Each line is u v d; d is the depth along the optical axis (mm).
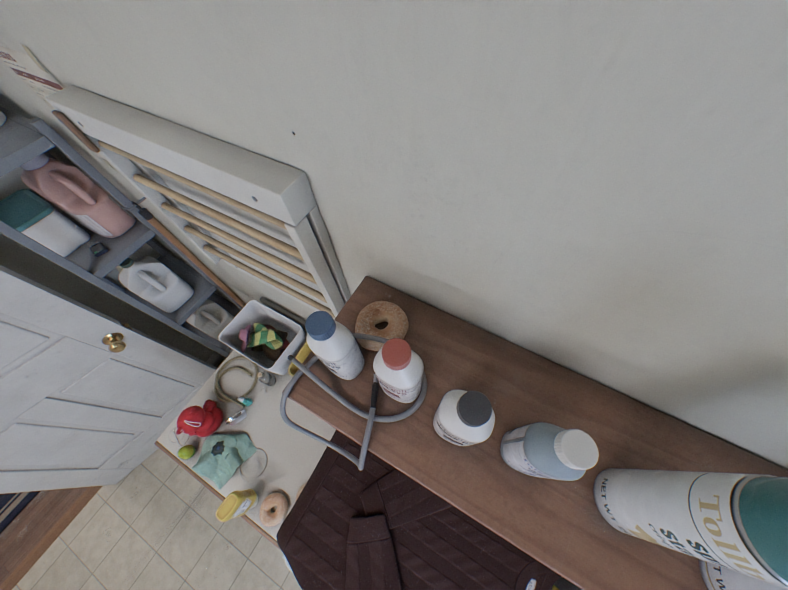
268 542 1584
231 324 1103
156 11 293
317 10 216
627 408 406
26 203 899
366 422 409
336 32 222
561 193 233
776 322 229
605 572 324
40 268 1108
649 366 345
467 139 237
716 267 219
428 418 409
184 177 495
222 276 1319
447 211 310
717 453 376
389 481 829
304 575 748
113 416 1435
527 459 298
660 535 268
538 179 233
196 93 365
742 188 175
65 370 1142
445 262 385
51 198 865
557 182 228
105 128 467
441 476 374
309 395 430
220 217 559
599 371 406
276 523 886
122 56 381
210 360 2042
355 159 318
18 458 1219
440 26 186
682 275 237
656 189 198
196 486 1726
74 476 1479
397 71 222
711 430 385
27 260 1069
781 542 176
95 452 1490
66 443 1340
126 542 1606
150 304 1313
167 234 922
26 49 500
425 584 732
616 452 380
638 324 302
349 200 382
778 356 251
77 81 503
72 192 899
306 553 769
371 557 748
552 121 197
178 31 299
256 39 261
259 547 1575
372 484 830
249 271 792
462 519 793
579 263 278
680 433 389
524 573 734
